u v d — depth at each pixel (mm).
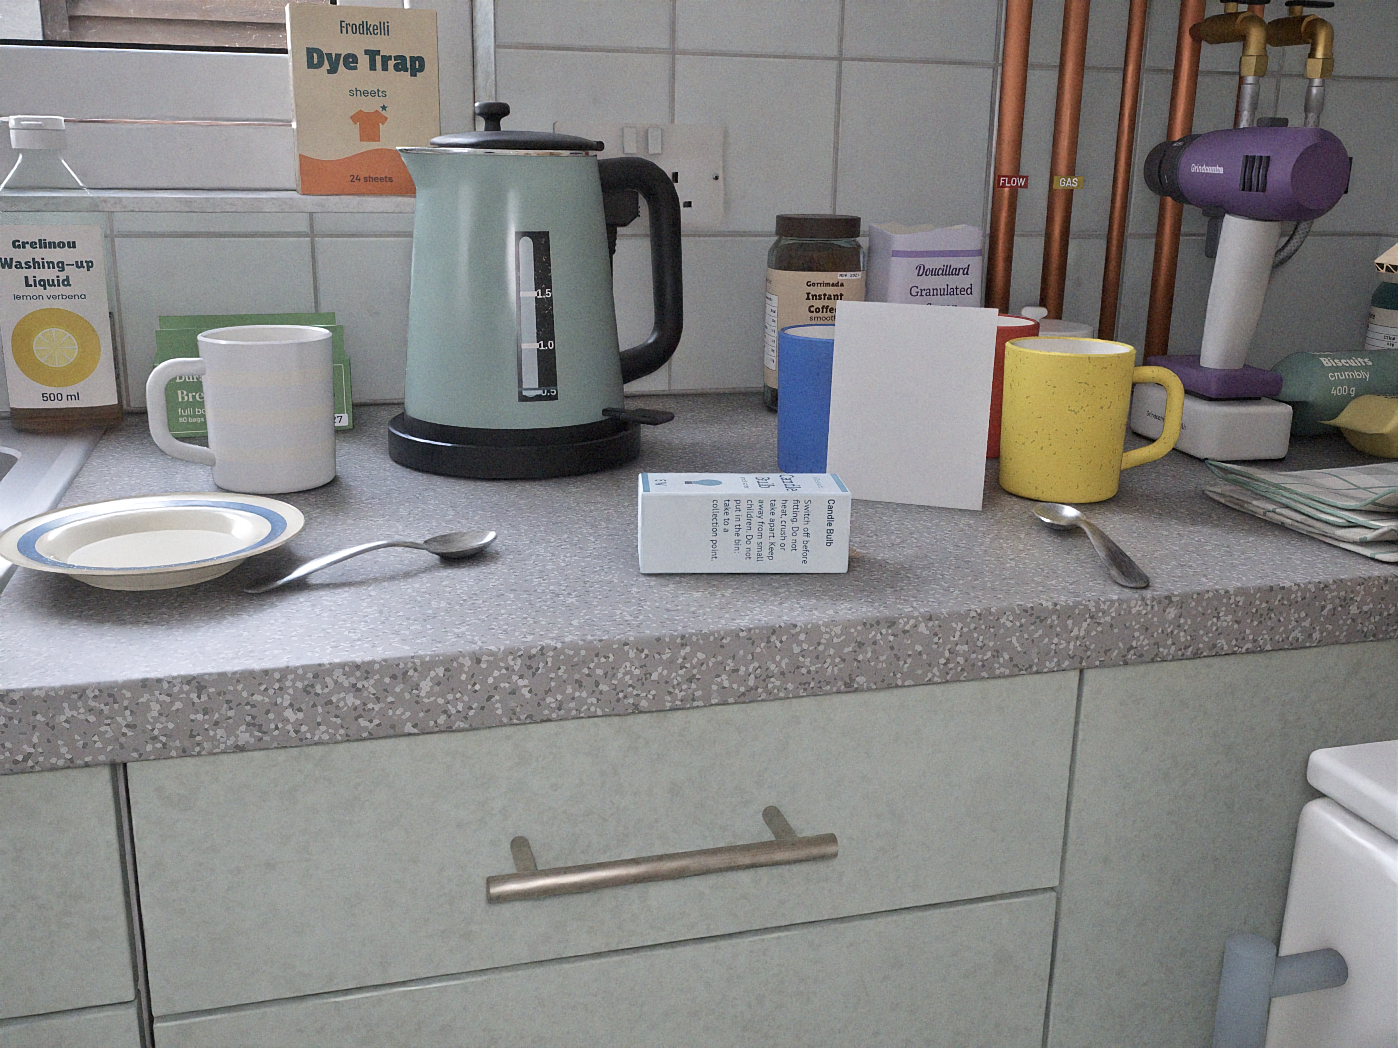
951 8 1197
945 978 752
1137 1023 800
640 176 976
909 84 1205
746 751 679
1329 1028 656
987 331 832
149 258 1072
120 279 1070
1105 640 697
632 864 631
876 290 1162
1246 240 966
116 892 609
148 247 1070
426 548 726
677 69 1146
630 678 629
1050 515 831
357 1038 662
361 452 978
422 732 608
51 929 605
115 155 1168
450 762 637
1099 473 865
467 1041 679
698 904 695
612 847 672
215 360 834
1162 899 780
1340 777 645
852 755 697
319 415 862
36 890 599
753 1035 726
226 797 611
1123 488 915
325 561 693
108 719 568
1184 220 1316
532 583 698
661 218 996
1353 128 1341
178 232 1073
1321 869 655
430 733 630
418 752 631
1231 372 994
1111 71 1254
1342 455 1027
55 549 696
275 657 593
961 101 1222
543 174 886
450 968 665
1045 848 747
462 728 613
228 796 612
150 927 618
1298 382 1068
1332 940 650
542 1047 692
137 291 1076
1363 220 1372
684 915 694
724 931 704
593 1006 694
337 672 590
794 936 716
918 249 1133
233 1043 644
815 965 725
